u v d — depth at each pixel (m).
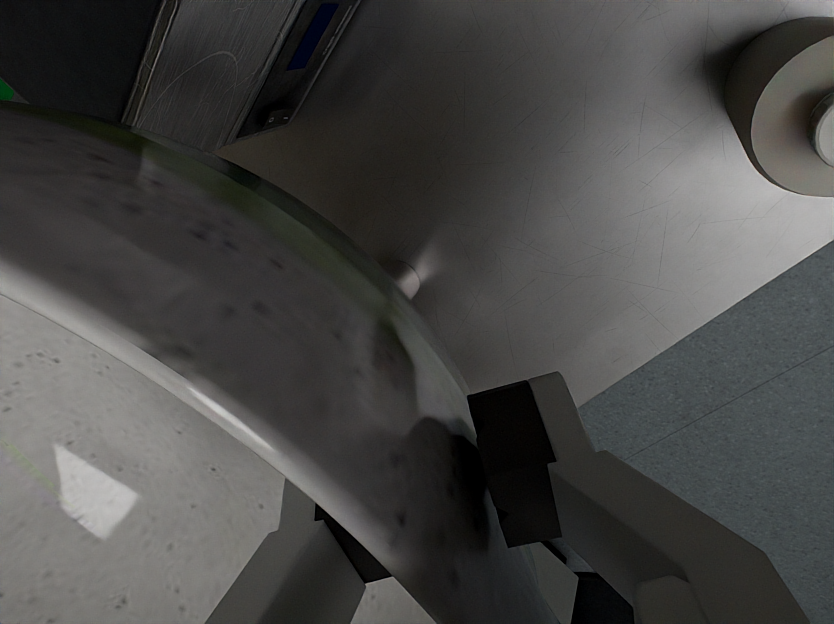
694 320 0.442
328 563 0.074
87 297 0.054
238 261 0.070
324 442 0.061
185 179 0.079
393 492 0.065
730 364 1.365
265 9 0.332
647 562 0.062
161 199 0.072
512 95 0.421
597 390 0.502
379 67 0.451
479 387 0.551
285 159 0.523
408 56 0.438
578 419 0.075
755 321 1.299
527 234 0.464
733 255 0.410
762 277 0.409
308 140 0.505
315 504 0.075
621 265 0.445
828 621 1.573
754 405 1.386
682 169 0.399
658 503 0.062
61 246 0.057
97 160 0.073
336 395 0.066
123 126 0.093
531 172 0.441
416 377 0.084
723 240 0.408
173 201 0.073
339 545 0.076
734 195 0.393
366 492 0.062
